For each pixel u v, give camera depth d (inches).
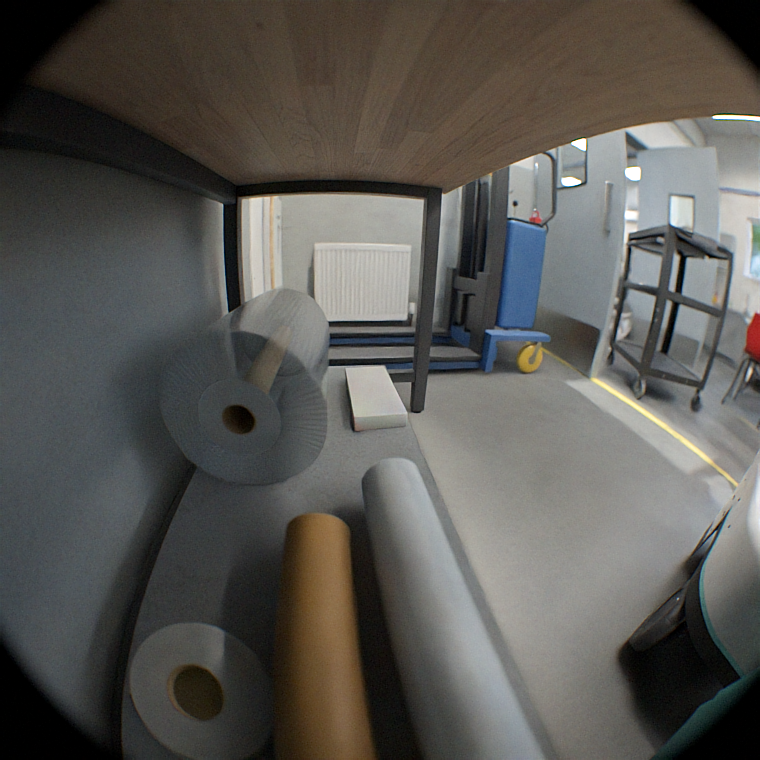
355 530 15.96
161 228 17.81
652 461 31.28
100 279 11.43
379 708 6.32
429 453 35.37
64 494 7.42
